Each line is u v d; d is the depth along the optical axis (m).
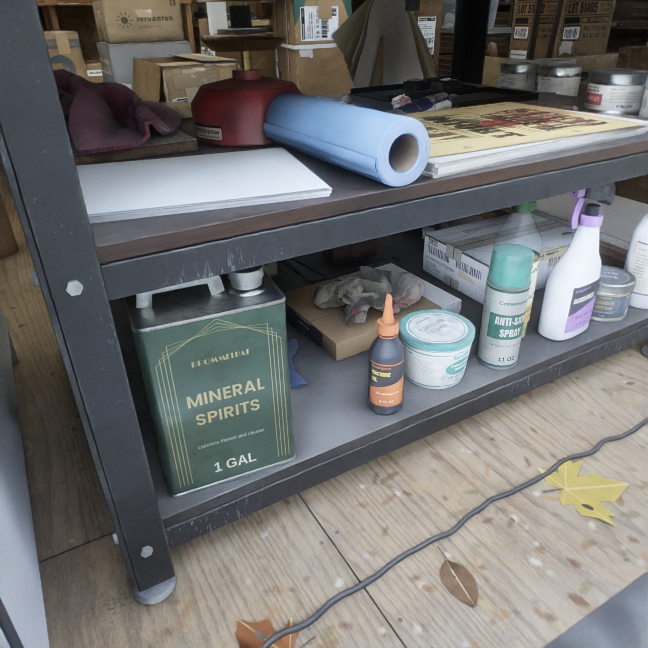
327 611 0.689
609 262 1.604
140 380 0.890
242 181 0.618
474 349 0.951
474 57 1.425
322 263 1.243
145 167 0.684
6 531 0.531
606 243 1.282
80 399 0.523
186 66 1.975
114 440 0.560
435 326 0.855
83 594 0.716
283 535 0.790
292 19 2.002
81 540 0.790
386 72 1.478
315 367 0.913
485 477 0.880
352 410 0.813
